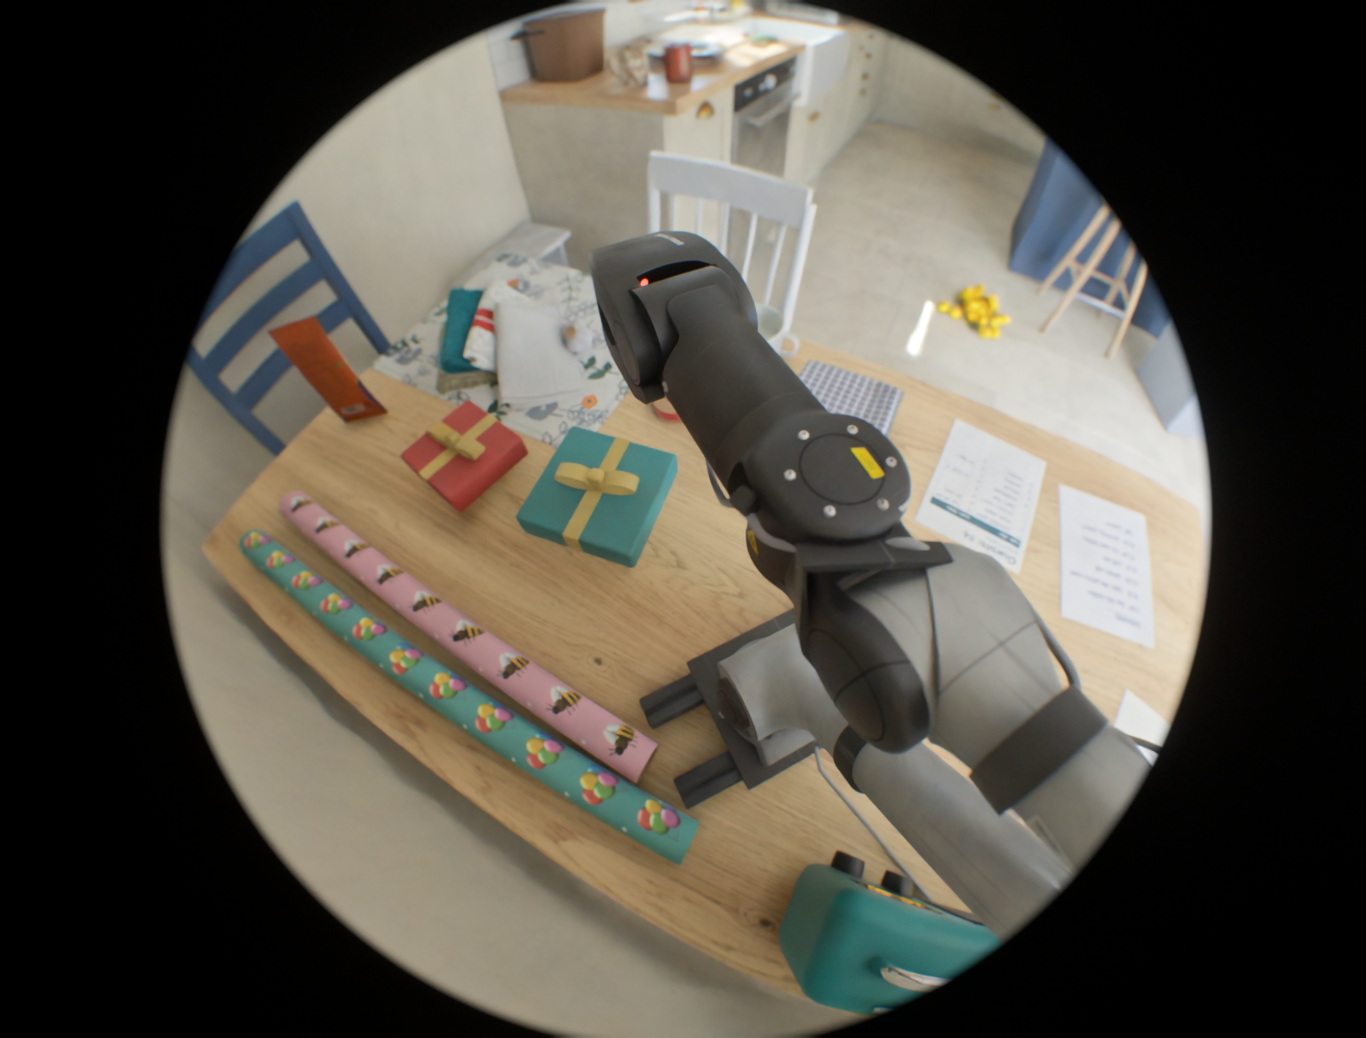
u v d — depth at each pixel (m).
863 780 0.245
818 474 0.184
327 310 0.962
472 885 0.332
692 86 1.080
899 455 0.191
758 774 0.416
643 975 0.333
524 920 0.324
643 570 0.562
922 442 0.651
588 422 0.683
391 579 0.521
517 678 0.463
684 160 0.889
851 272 2.133
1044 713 0.123
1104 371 1.800
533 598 0.547
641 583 0.554
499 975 0.231
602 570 0.563
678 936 0.379
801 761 0.453
